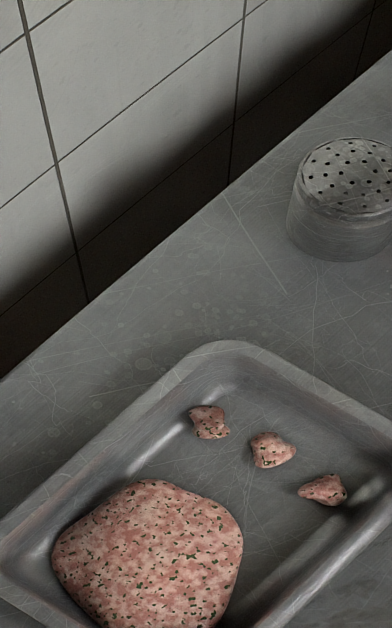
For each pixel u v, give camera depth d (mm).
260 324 860
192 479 817
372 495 810
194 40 921
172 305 865
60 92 818
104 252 1157
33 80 774
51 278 1099
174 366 797
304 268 877
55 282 1116
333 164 797
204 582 765
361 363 850
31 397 839
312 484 801
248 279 873
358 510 806
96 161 964
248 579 791
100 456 774
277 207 895
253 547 800
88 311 863
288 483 816
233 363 815
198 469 820
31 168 880
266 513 808
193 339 856
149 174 1082
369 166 796
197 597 763
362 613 784
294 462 822
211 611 763
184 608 761
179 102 1000
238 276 874
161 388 790
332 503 796
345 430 811
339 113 926
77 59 798
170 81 950
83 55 800
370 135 919
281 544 800
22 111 797
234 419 833
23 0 685
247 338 856
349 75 1320
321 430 827
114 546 773
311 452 824
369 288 871
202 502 789
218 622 780
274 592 783
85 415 834
